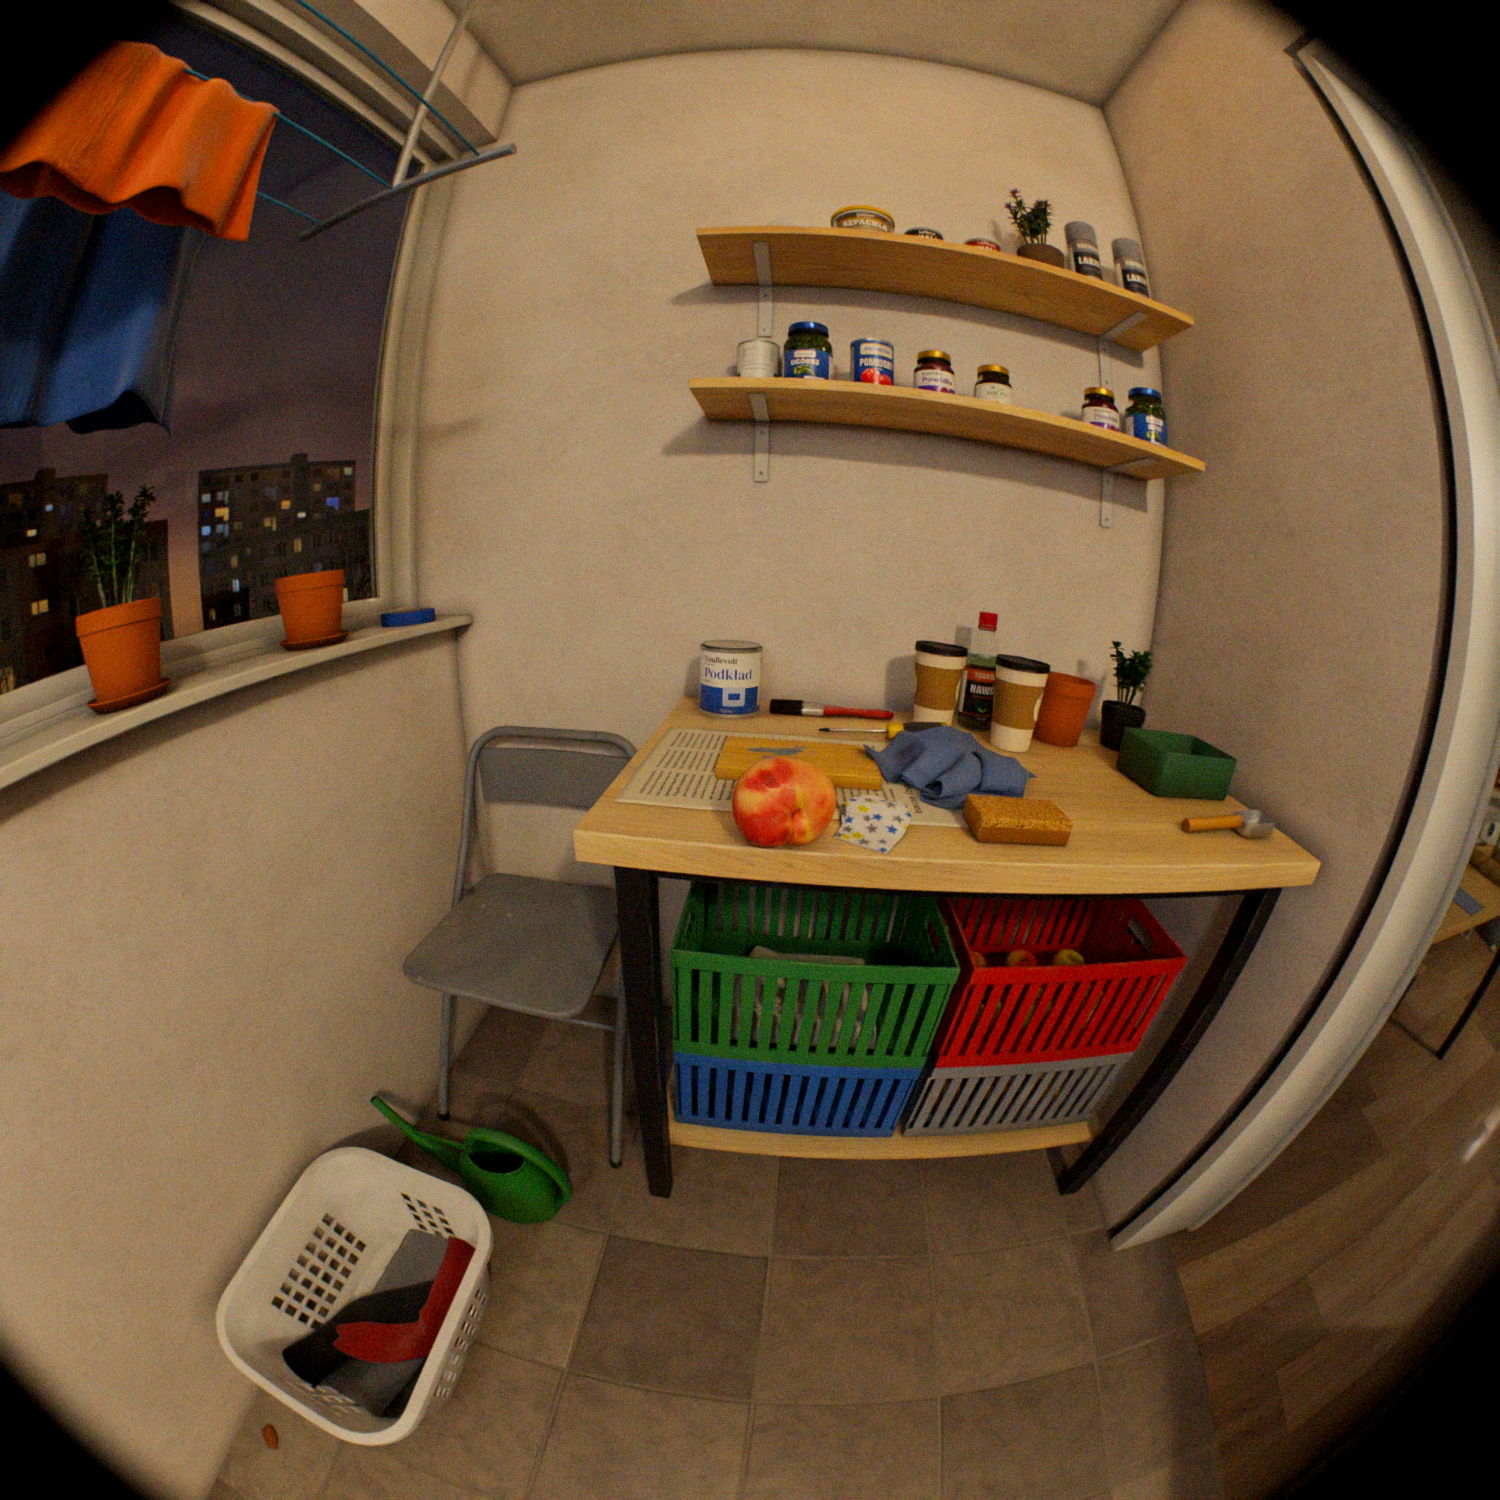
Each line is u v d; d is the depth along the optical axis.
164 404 0.250
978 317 0.747
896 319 0.778
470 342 0.872
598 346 0.862
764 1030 0.747
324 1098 0.670
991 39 0.308
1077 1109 0.761
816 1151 0.803
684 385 0.878
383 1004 0.878
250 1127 0.490
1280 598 0.522
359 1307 0.461
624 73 0.553
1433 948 0.925
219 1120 0.437
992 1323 0.523
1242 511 0.578
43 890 0.250
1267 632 0.561
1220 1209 0.538
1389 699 0.319
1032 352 0.754
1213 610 0.698
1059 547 0.885
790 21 0.386
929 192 0.645
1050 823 0.501
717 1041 0.807
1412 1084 0.491
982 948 0.992
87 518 0.289
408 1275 0.559
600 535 0.998
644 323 0.837
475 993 0.803
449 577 1.061
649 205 0.729
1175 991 0.718
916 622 0.980
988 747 0.824
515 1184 0.716
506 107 0.596
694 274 0.788
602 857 0.533
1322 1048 0.367
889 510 0.916
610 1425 0.381
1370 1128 0.487
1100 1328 0.435
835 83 0.534
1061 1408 0.304
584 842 0.530
